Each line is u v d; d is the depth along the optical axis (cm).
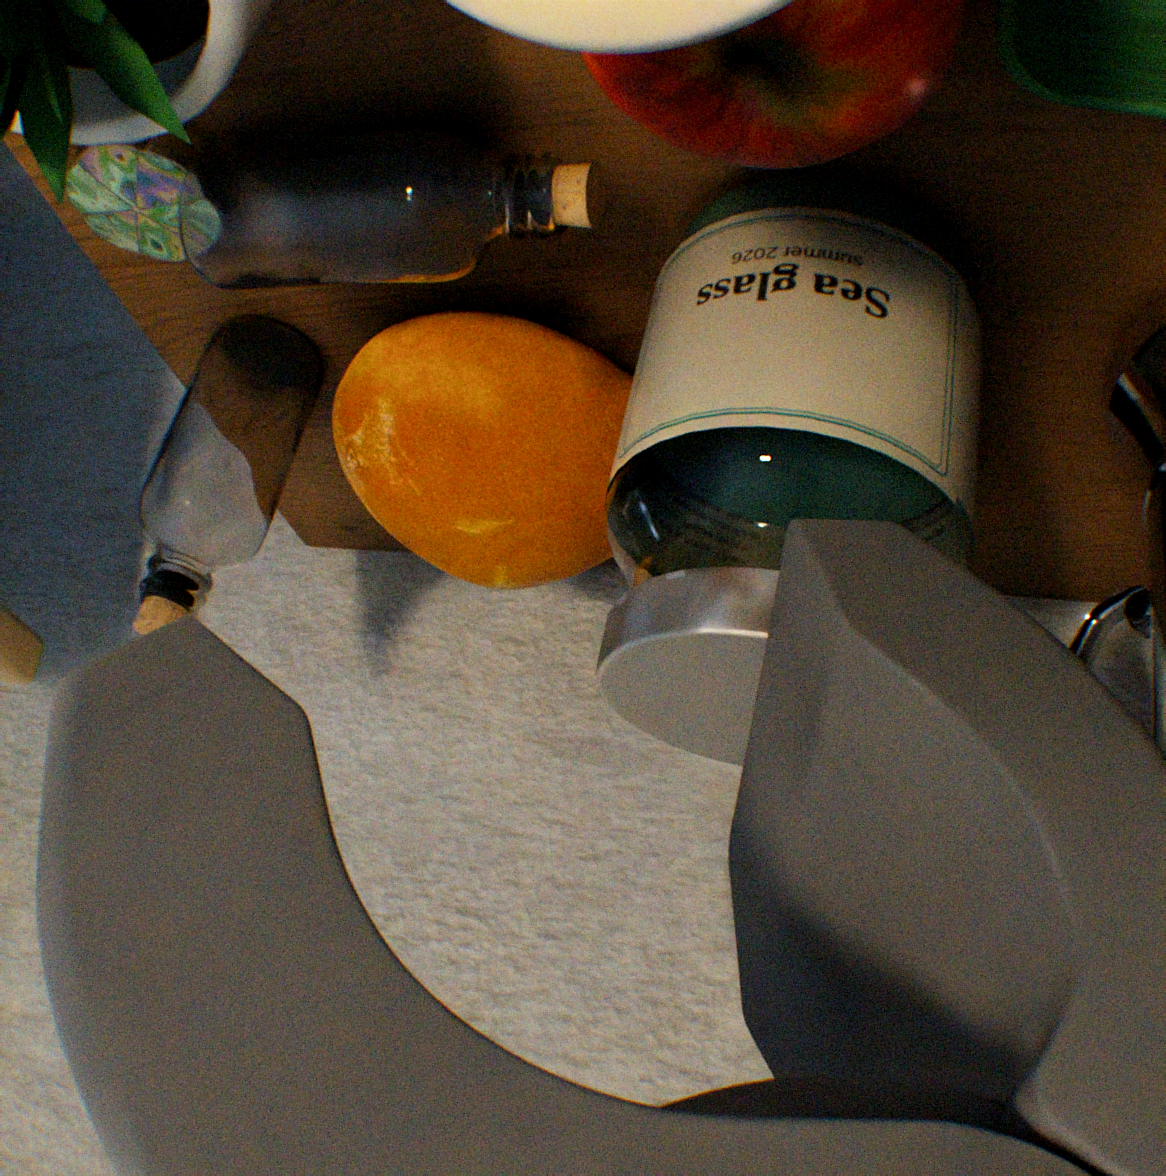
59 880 9.2
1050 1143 7.6
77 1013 8.0
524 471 33.4
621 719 44.7
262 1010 8.1
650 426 25.9
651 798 43.1
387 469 34.5
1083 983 8.3
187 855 9.3
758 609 23.1
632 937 40.9
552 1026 40.0
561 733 45.0
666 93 19.8
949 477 24.9
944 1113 8.8
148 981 8.3
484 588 48.7
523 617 47.7
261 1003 8.1
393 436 33.8
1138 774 10.0
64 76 19.6
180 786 10.0
